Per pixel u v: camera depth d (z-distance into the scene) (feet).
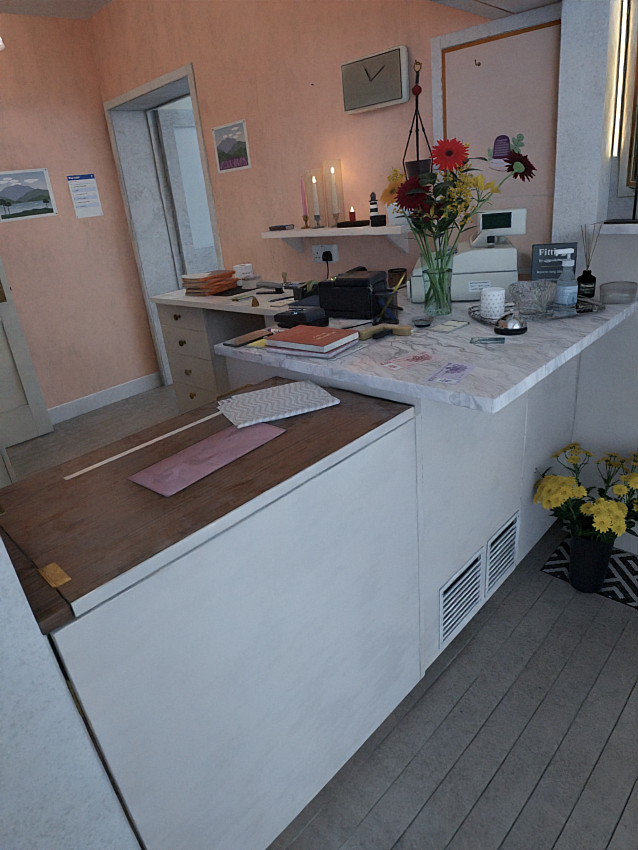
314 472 3.143
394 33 6.657
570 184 5.579
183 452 3.450
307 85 7.874
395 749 4.500
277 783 3.583
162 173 12.978
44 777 2.282
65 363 12.589
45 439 11.849
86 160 11.891
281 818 3.719
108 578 2.348
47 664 2.186
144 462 3.394
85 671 2.325
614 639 5.275
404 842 3.814
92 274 12.582
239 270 9.605
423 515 4.196
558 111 5.398
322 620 3.530
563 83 5.268
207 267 14.294
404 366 4.065
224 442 3.507
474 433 4.522
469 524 4.853
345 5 6.972
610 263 5.470
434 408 3.960
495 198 6.499
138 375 14.020
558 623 5.562
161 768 2.778
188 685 2.790
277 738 3.465
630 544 6.391
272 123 8.616
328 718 3.862
